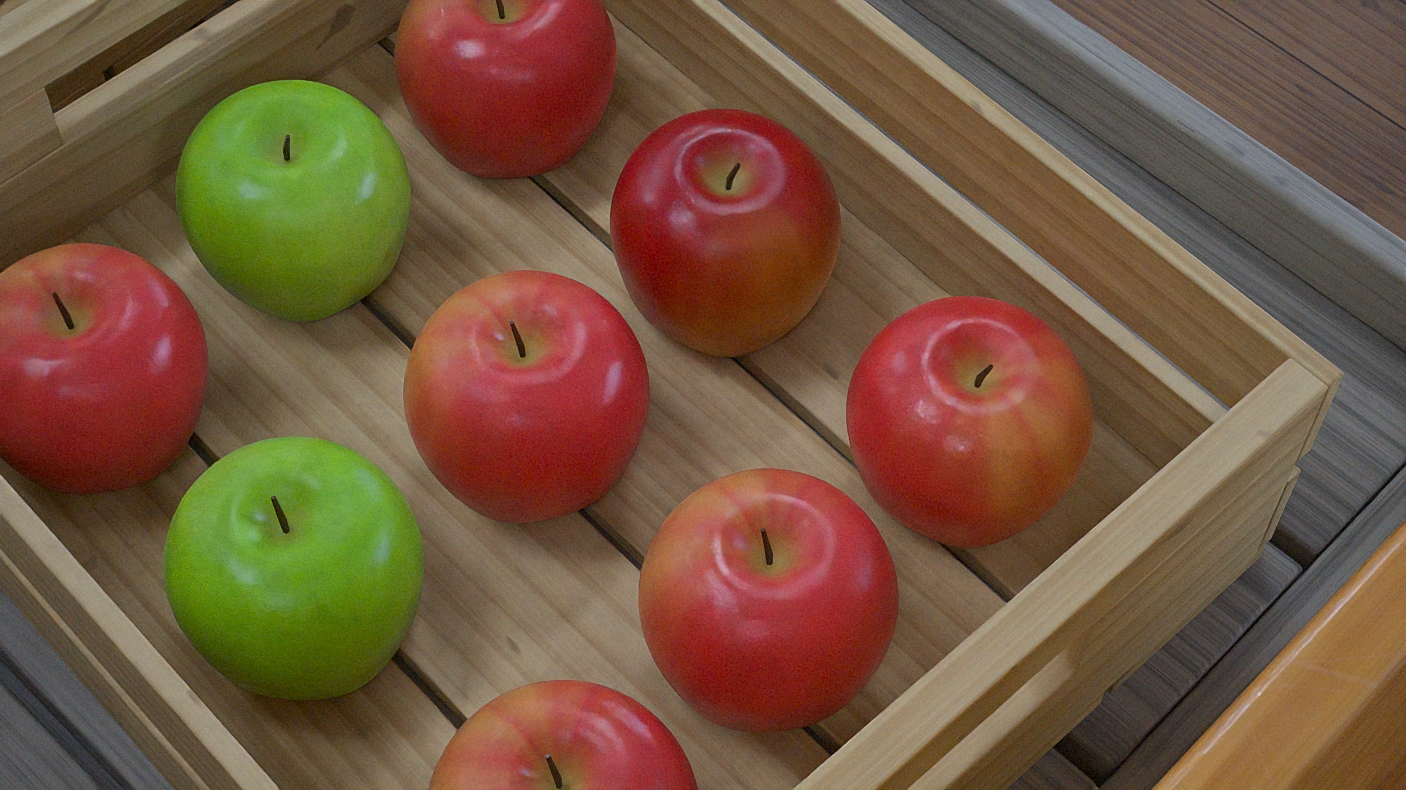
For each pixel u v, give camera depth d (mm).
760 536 648
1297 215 764
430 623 698
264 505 649
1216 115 782
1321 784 395
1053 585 603
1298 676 372
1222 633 709
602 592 705
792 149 721
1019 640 594
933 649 696
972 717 594
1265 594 717
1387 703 395
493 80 742
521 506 687
